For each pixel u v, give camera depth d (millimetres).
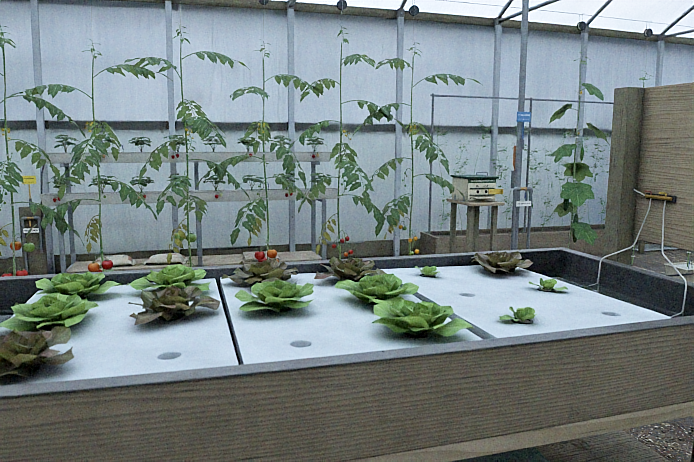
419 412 1196
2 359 1096
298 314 1548
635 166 2137
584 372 1307
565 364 1287
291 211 5909
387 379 1162
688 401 1426
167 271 1793
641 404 1376
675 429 2429
